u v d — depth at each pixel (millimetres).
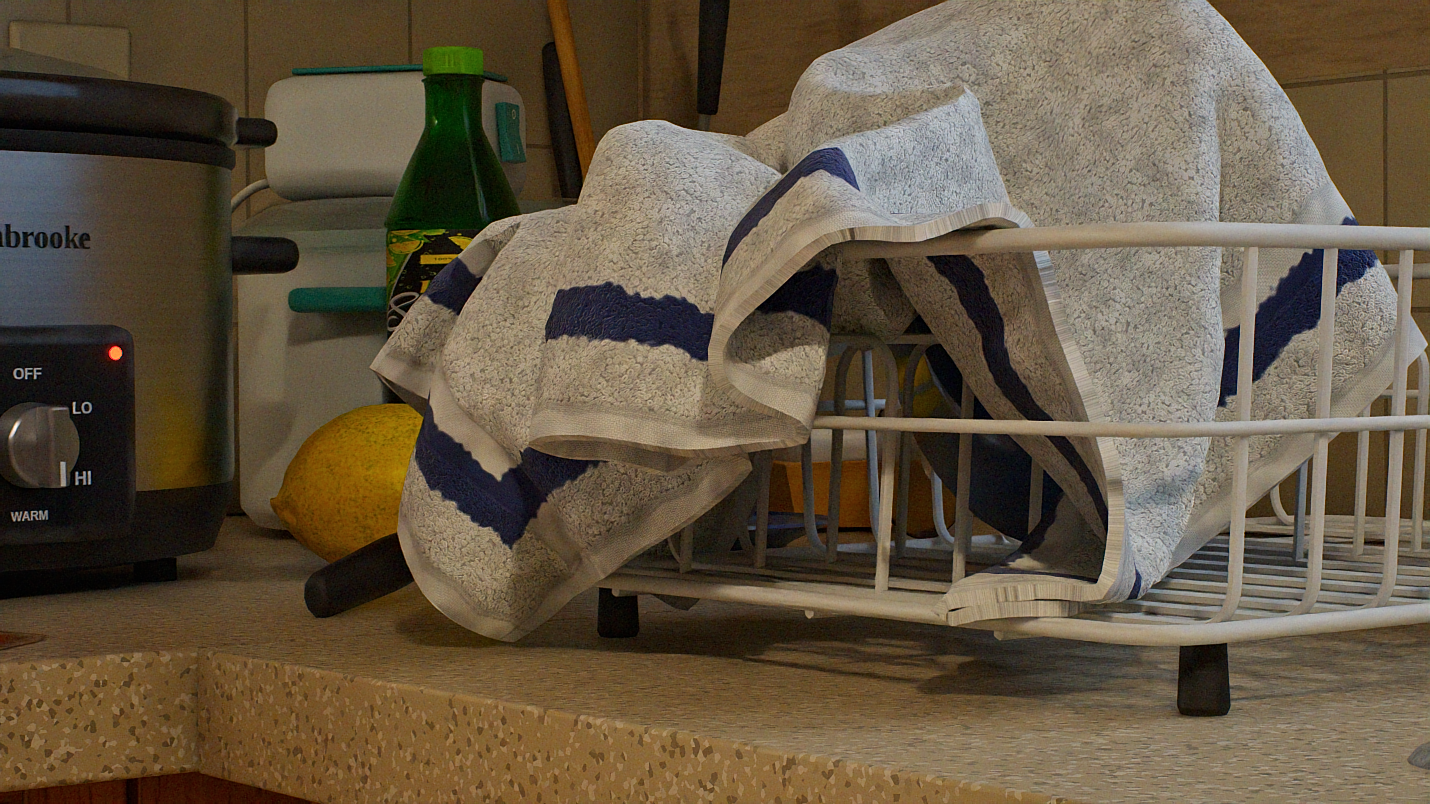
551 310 880
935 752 671
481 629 906
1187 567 942
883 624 975
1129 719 727
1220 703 731
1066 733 702
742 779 689
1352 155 1343
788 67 1690
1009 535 961
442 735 797
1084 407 739
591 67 1774
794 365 774
